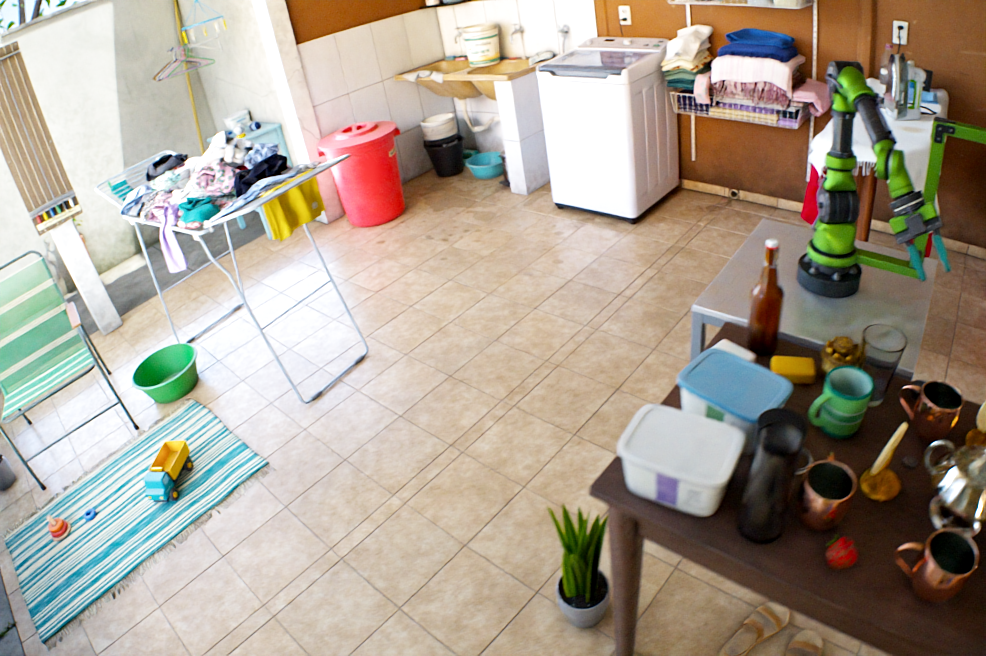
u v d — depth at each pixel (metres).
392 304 3.185
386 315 3.102
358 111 4.198
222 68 4.199
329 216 4.279
